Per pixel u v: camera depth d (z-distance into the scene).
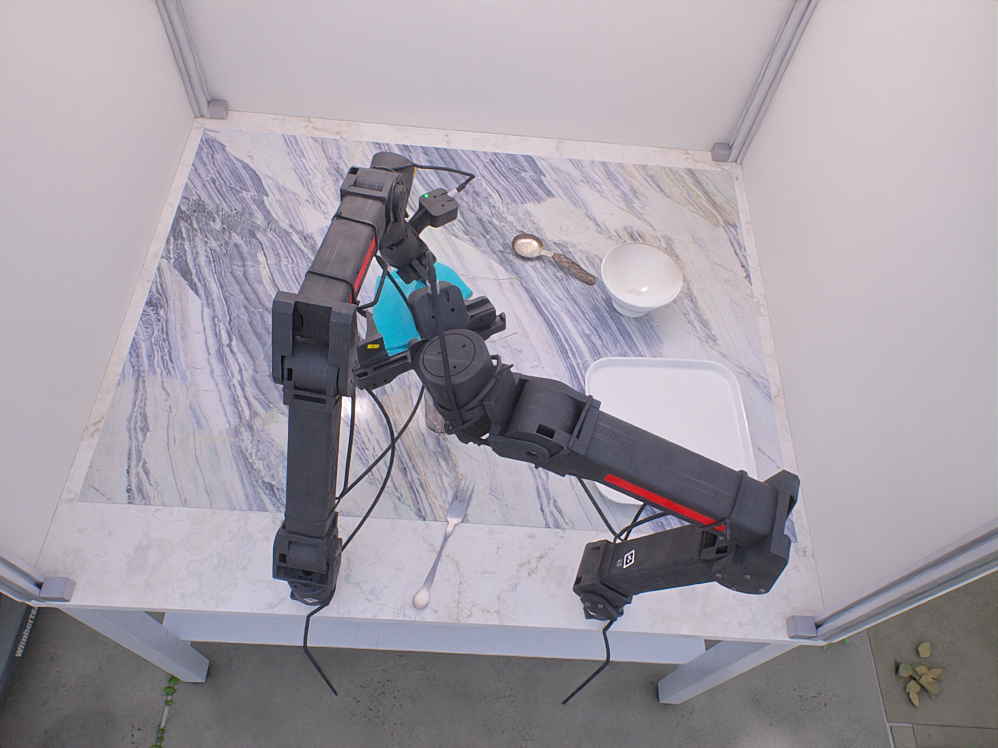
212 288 1.292
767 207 1.400
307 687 1.661
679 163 1.543
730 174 1.536
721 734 1.679
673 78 1.420
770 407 1.258
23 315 0.965
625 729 1.668
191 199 1.389
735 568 0.724
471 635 1.518
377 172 0.947
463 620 1.042
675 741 1.664
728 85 1.429
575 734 1.655
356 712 1.643
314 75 1.440
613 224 1.441
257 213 1.385
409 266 1.113
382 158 1.026
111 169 1.170
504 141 1.535
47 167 0.997
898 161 0.980
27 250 0.964
